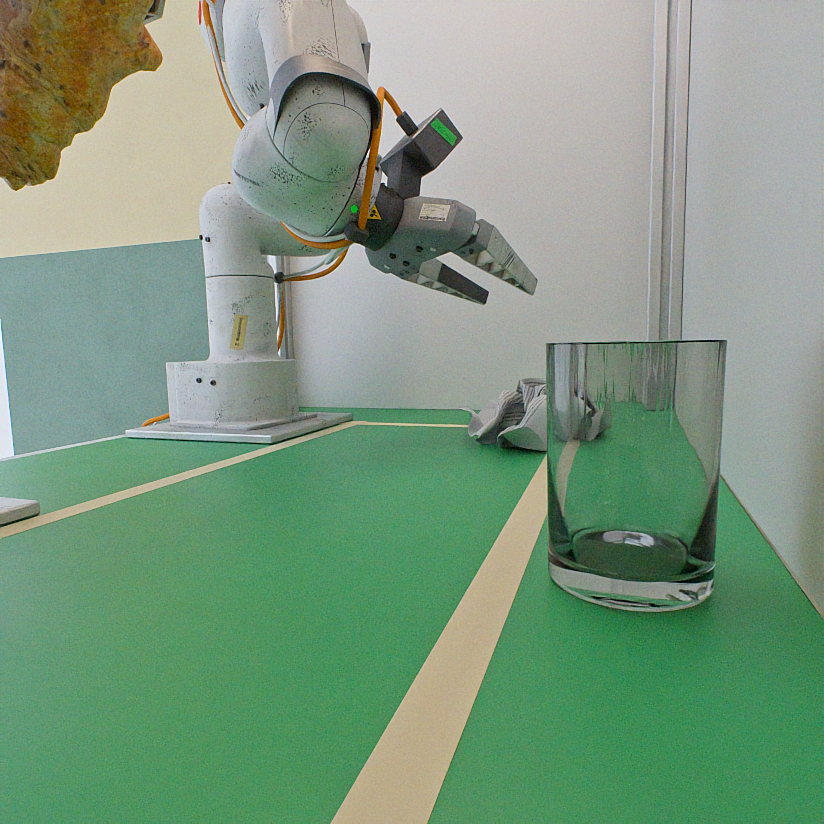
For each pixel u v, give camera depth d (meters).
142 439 0.650
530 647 0.192
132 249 1.600
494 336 0.836
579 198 0.776
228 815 0.126
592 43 0.750
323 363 0.933
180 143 1.510
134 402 1.661
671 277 0.715
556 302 0.802
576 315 0.795
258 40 0.429
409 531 0.313
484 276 0.831
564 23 0.758
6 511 0.339
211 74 1.457
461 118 0.816
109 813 0.127
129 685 0.175
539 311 0.811
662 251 0.723
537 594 0.232
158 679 0.178
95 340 1.681
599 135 0.759
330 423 0.718
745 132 0.361
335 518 0.339
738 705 0.160
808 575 0.227
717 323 0.453
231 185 0.668
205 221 0.660
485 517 0.335
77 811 0.128
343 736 0.151
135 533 0.320
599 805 0.127
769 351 0.293
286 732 0.153
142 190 1.567
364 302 0.897
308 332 0.935
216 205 0.653
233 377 0.652
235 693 0.170
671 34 0.692
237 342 0.669
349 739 0.149
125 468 0.494
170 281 1.571
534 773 0.136
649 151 0.742
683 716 0.156
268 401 0.669
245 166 0.431
